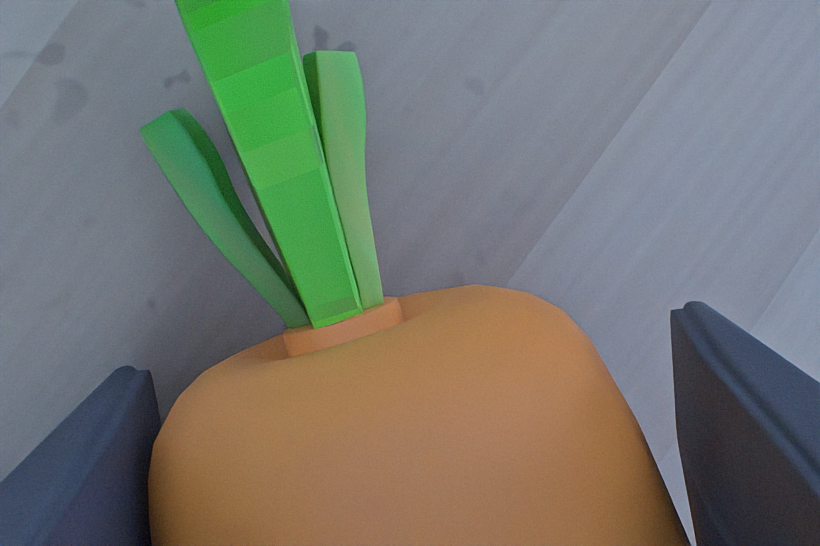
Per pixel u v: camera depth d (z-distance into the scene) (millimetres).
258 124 92
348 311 97
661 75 122
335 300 97
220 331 114
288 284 101
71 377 110
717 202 128
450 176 117
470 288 102
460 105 116
